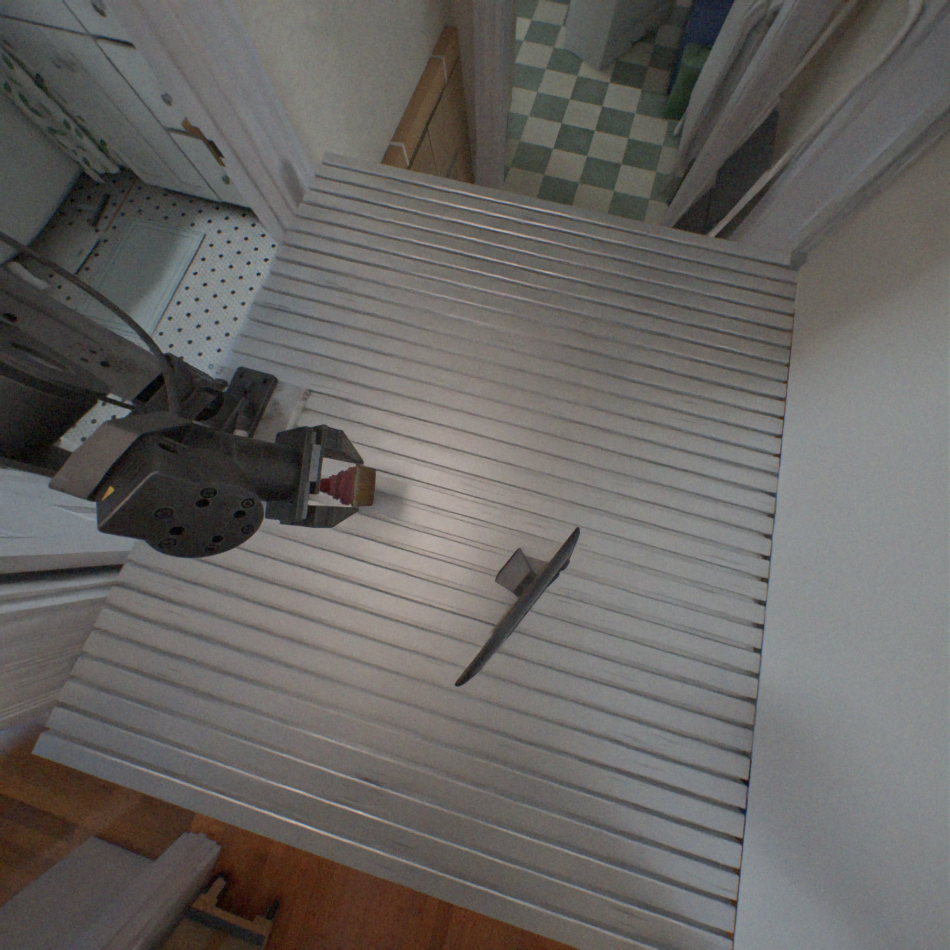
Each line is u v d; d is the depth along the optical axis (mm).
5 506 730
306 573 472
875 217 457
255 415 493
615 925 388
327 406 526
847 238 493
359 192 614
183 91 518
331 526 313
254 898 1125
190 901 1063
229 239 1691
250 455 255
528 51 1967
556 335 551
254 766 423
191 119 569
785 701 400
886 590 333
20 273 1516
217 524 193
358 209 606
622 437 513
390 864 401
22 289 256
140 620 461
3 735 1229
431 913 1115
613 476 500
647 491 495
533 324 555
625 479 499
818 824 336
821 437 448
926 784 272
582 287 570
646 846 404
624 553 477
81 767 423
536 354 545
